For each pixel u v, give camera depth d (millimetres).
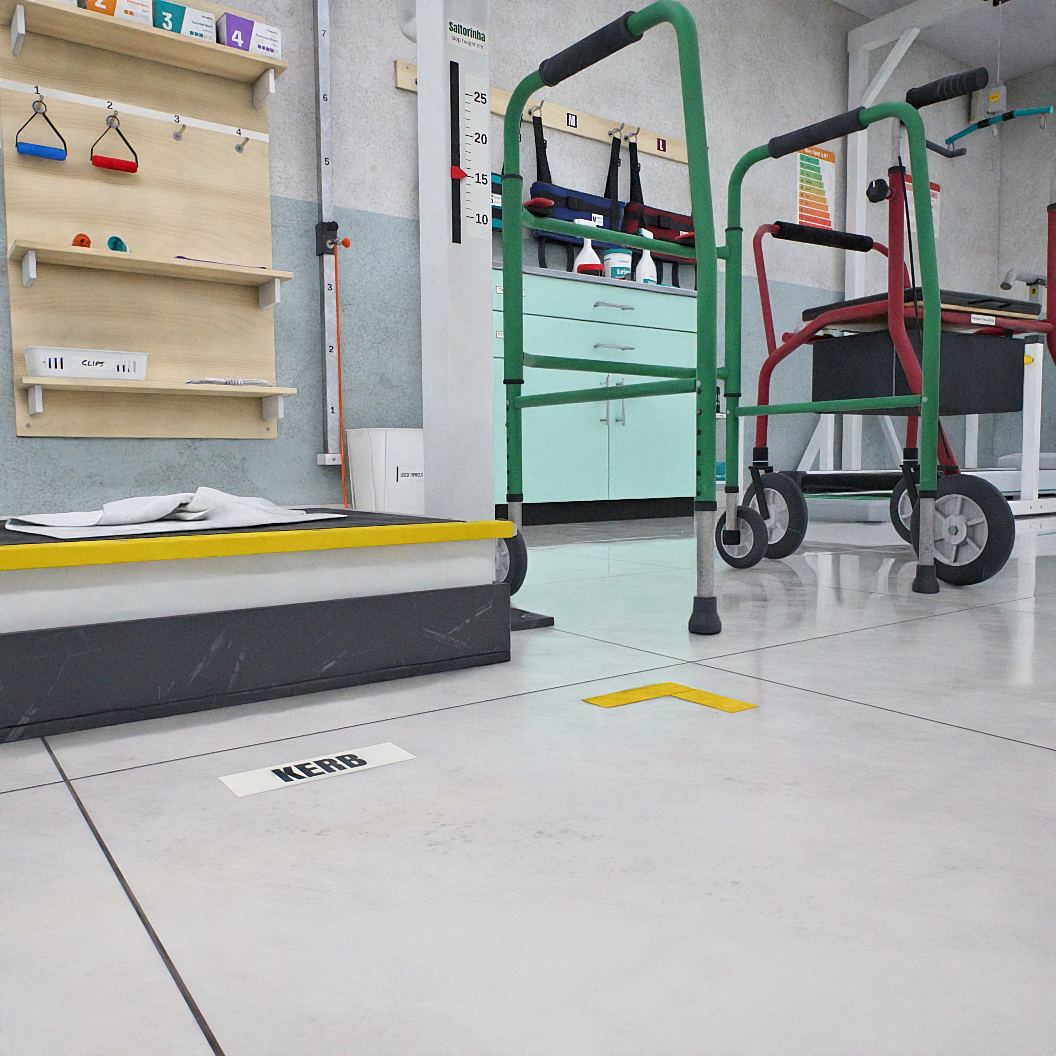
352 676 860
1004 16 4603
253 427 2859
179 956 390
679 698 809
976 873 462
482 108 1133
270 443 2912
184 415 2734
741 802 561
